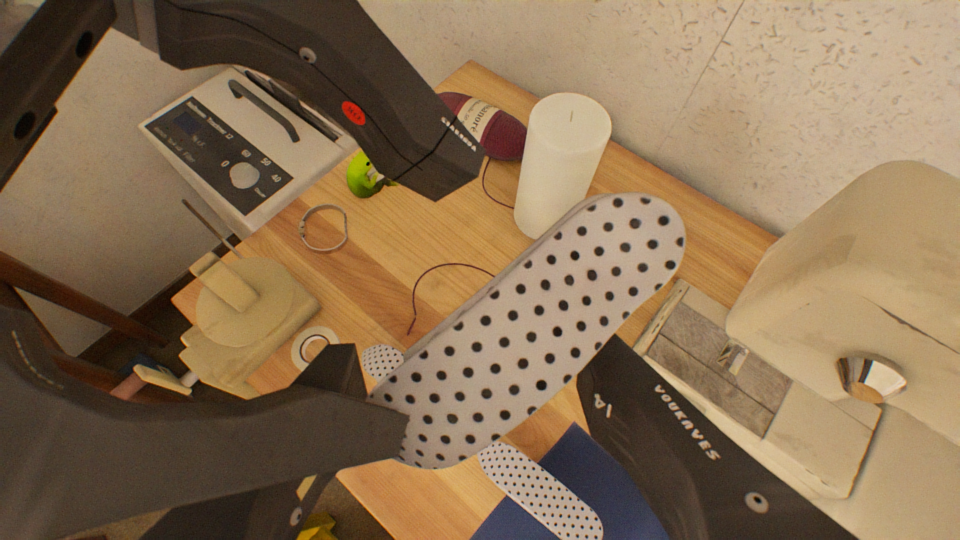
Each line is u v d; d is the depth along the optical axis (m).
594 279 0.122
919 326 0.189
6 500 0.064
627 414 0.115
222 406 0.094
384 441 0.094
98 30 0.091
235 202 0.743
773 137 0.465
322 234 0.511
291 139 0.799
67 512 0.067
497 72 0.673
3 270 0.782
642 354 0.398
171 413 0.081
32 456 0.066
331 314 0.466
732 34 0.423
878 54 0.362
